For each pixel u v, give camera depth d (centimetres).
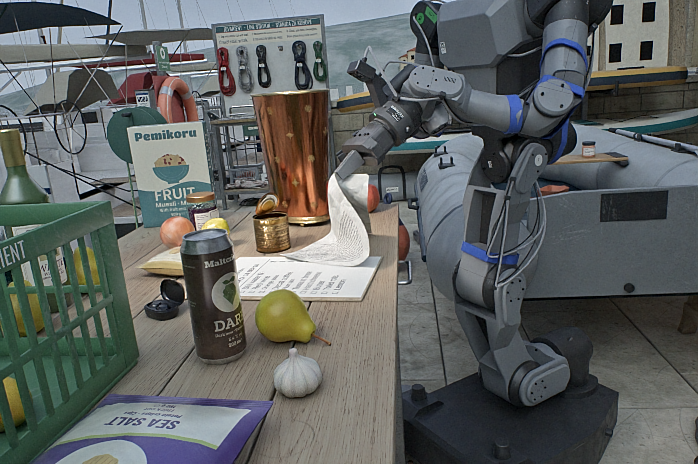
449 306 296.5
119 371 70.0
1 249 51.6
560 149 155.3
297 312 74.5
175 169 146.4
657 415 193.2
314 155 131.9
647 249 197.2
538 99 110.4
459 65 142.0
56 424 58.3
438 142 502.1
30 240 55.3
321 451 53.7
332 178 110.4
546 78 111.7
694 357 228.4
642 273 199.6
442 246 193.9
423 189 284.0
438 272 195.5
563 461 154.6
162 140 144.2
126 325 71.8
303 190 134.5
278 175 136.5
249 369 70.4
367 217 120.2
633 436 183.4
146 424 49.1
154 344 79.5
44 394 56.6
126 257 123.7
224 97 585.1
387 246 117.2
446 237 194.6
